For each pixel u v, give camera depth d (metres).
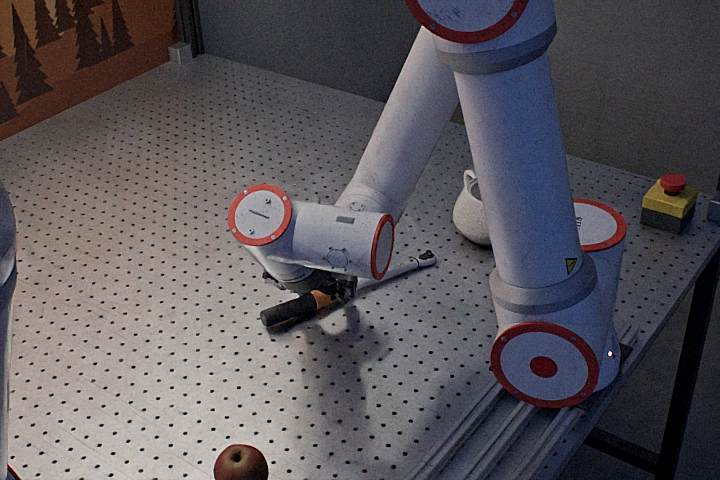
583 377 0.992
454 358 1.287
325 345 1.318
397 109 1.085
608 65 2.968
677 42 2.799
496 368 1.025
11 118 1.879
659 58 2.856
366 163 1.147
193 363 1.295
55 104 1.957
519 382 1.025
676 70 2.842
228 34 2.416
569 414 1.162
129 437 1.181
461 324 1.347
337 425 1.187
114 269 1.489
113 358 1.309
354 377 1.261
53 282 1.465
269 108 1.958
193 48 2.183
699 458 2.238
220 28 2.384
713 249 1.492
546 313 0.967
